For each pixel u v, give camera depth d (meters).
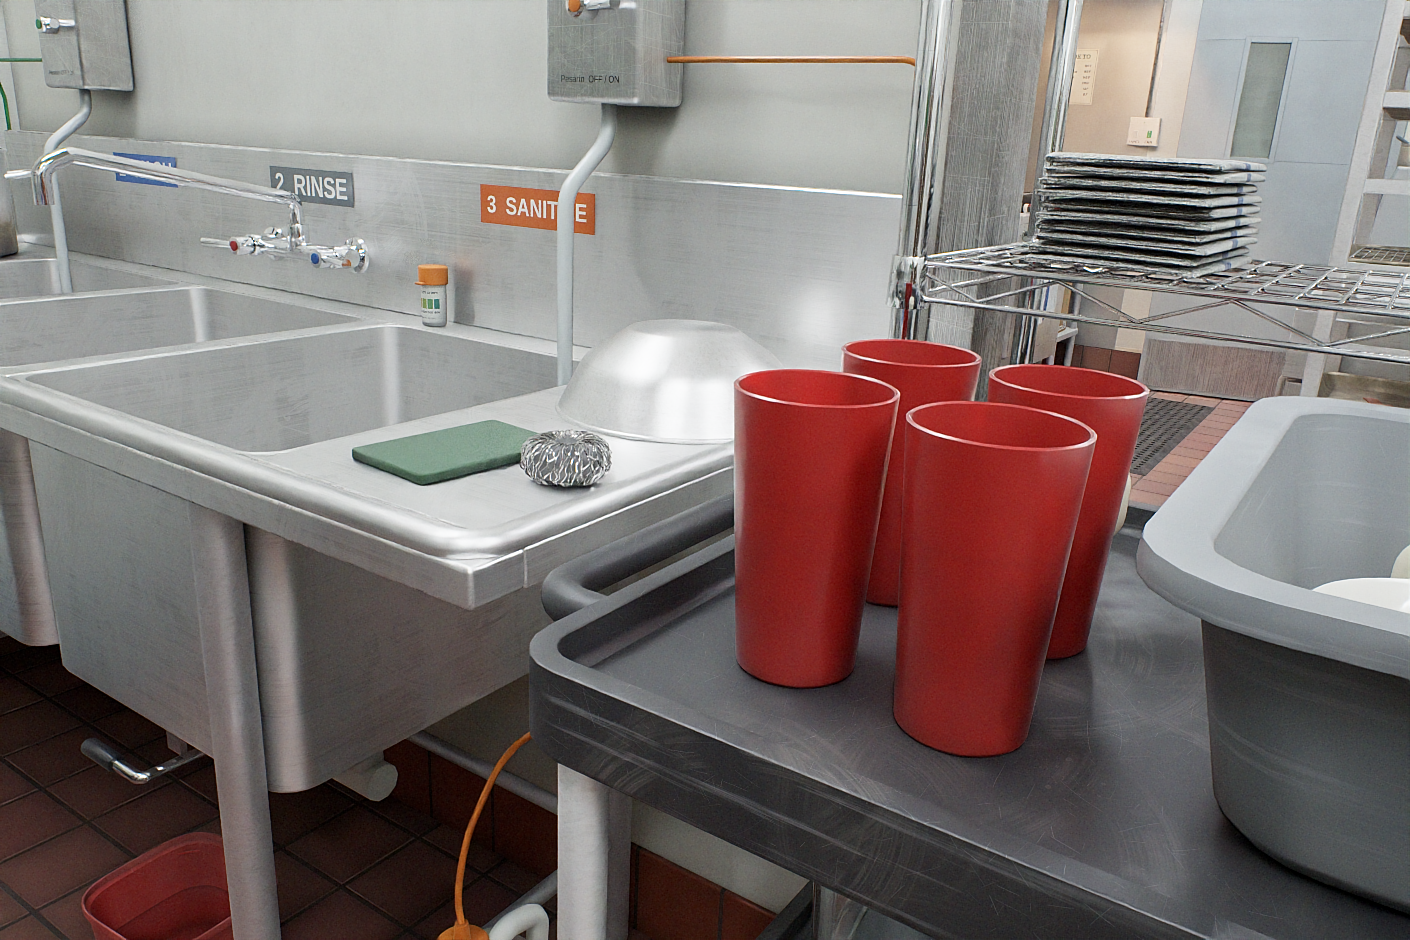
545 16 1.338
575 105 1.343
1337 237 1.671
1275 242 5.251
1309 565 0.645
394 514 0.706
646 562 0.694
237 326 1.690
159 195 1.848
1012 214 1.138
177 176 1.428
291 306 1.598
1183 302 5.480
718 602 0.633
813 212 1.144
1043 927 0.380
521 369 1.354
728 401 0.976
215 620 0.880
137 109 1.897
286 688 0.940
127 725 2.103
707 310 1.251
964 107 1.064
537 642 0.524
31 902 1.622
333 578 0.950
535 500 0.793
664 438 0.958
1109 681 0.560
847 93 1.134
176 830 1.801
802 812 0.431
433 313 1.458
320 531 0.744
